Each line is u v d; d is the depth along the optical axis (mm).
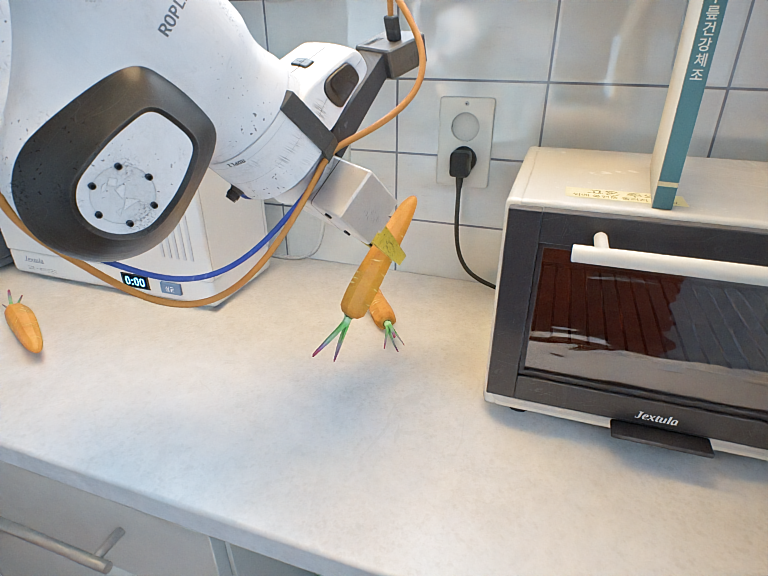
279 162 331
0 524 507
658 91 581
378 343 613
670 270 319
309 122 329
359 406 508
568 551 362
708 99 568
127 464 437
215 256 658
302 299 717
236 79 288
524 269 397
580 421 461
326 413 498
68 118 239
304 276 787
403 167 726
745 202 381
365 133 360
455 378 550
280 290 743
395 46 383
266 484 418
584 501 402
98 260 285
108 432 473
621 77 587
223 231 667
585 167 485
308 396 522
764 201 384
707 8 304
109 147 245
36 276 787
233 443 461
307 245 844
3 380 545
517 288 407
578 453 449
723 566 351
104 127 241
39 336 581
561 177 449
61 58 236
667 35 555
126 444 459
